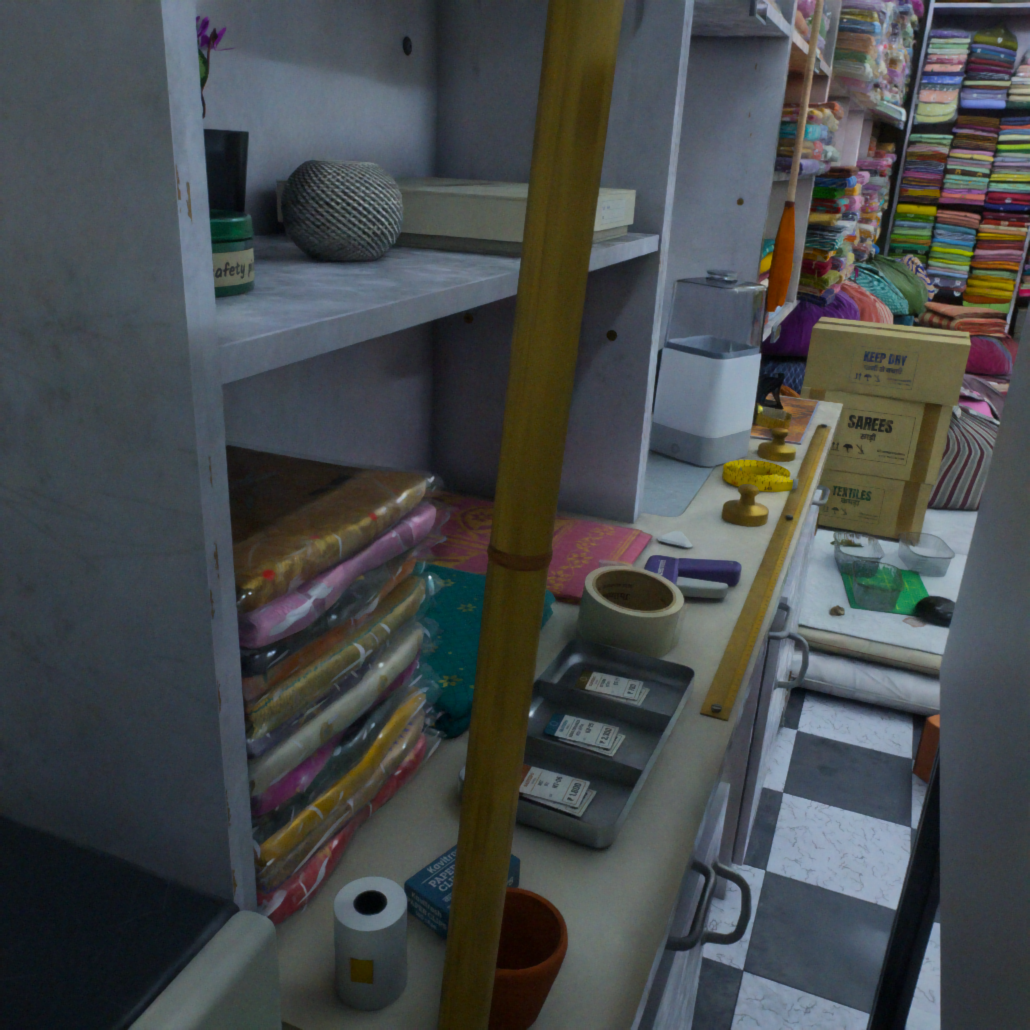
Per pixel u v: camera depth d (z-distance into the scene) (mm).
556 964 484
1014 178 4836
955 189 4947
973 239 4980
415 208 801
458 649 831
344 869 613
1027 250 5026
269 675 523
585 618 894
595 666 866
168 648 444
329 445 1042
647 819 673
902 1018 1160
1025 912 449
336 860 611
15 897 253
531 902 525
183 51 350
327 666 559
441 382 1248
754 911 1641
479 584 958
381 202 681
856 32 2384
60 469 433
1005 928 483
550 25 290
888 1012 1176
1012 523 730
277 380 931
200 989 229
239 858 485
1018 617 624
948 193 4967
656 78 1026
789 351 3654
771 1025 1426
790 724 2191
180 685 449
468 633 858
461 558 1061
